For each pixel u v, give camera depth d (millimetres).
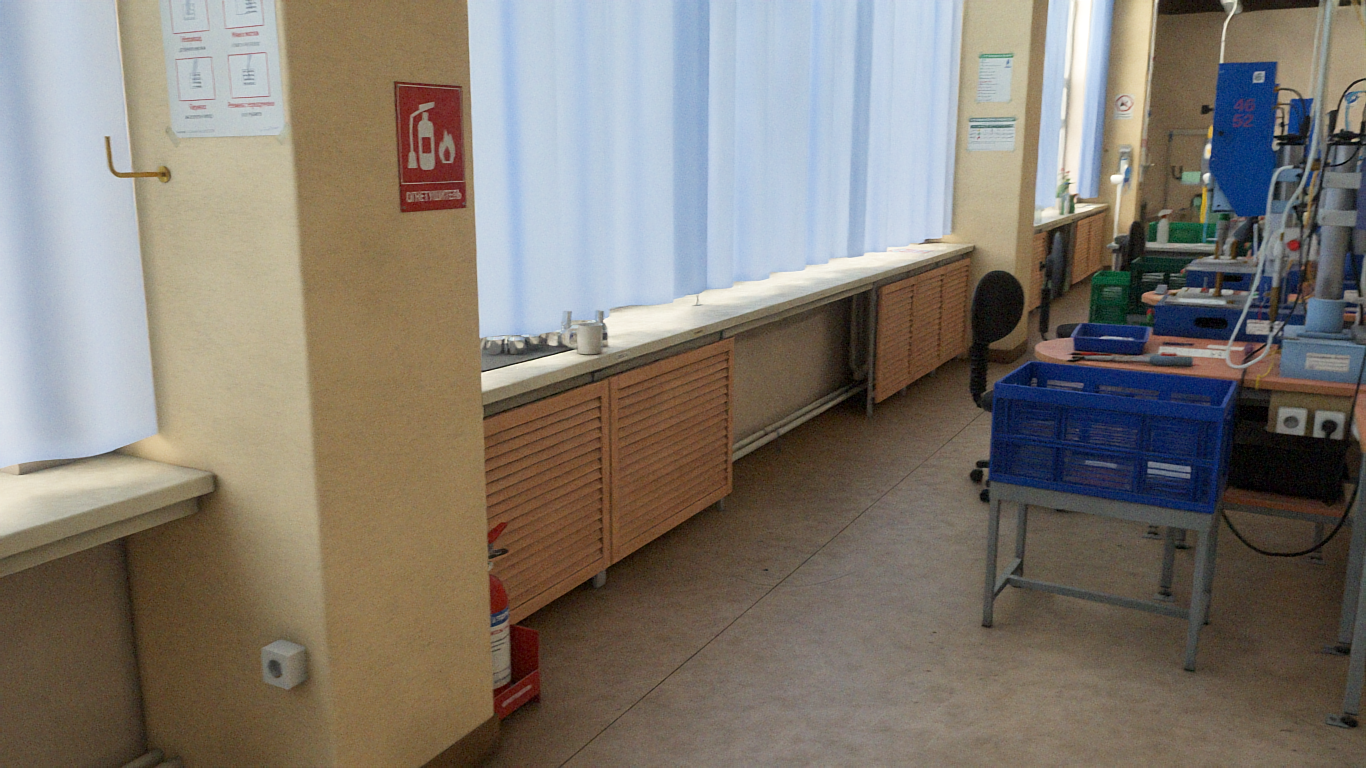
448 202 2314
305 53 1948
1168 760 2624
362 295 2129
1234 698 2919
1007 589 3634
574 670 3068
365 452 2179
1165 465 3005
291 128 1939
